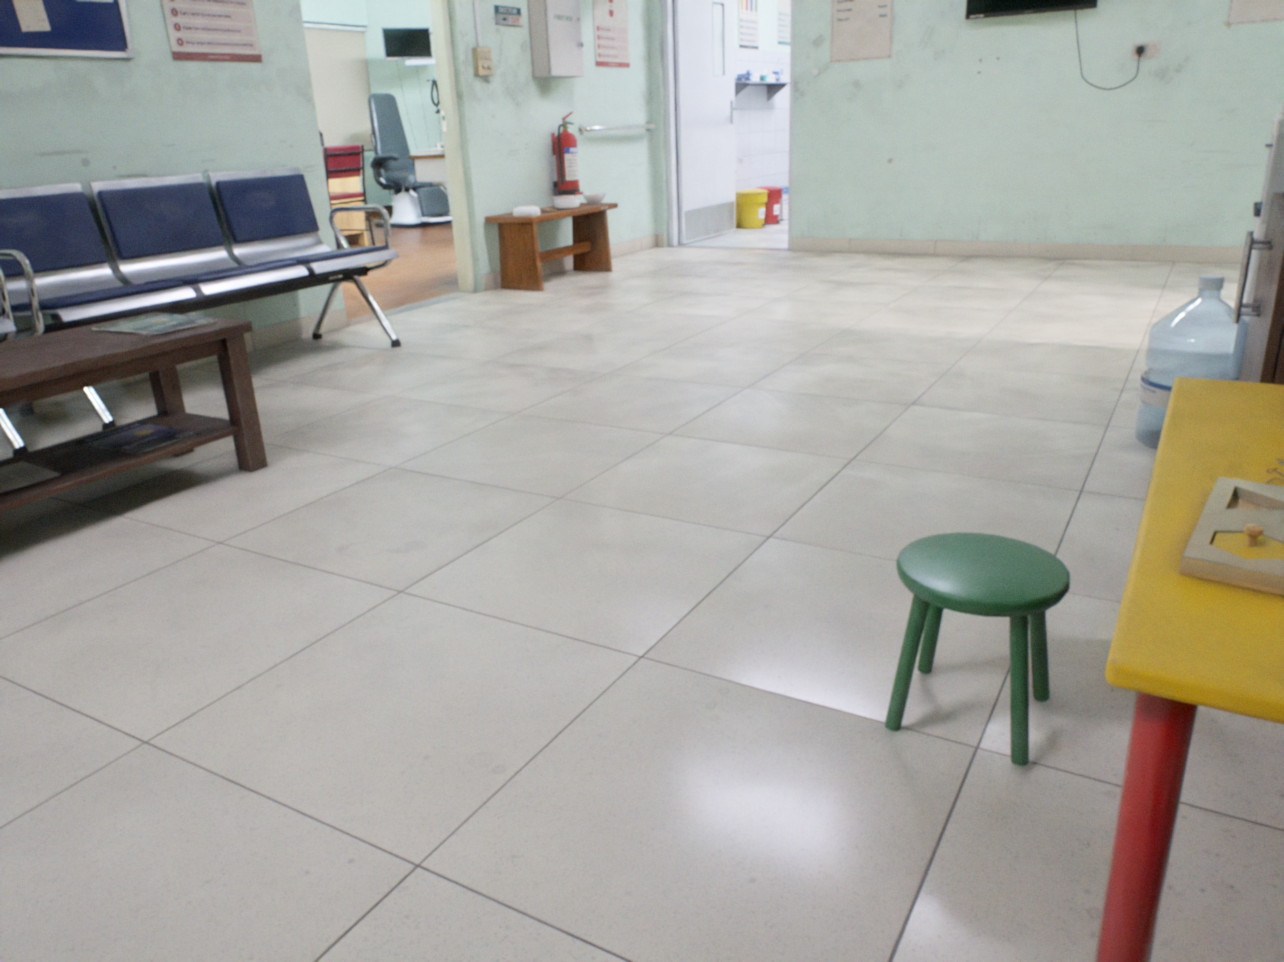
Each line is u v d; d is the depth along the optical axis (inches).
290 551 90.31
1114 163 228.94
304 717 64.36
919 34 241.59
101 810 56.21
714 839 51.84
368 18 428.19
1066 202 236.73
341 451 118.28
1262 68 209.19
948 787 55.04
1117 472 100.68
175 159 158.40
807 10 253.44
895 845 50.86
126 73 149.49
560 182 245.13
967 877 48.53
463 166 221.26
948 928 45.56
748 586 79.67
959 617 73.36
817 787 55.51
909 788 55.09
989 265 236.00
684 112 289.08
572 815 54.11
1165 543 36.92
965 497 95.93
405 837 52.99
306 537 93.32
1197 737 58.39
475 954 45.27
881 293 205.77
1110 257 235.29
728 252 279.22
